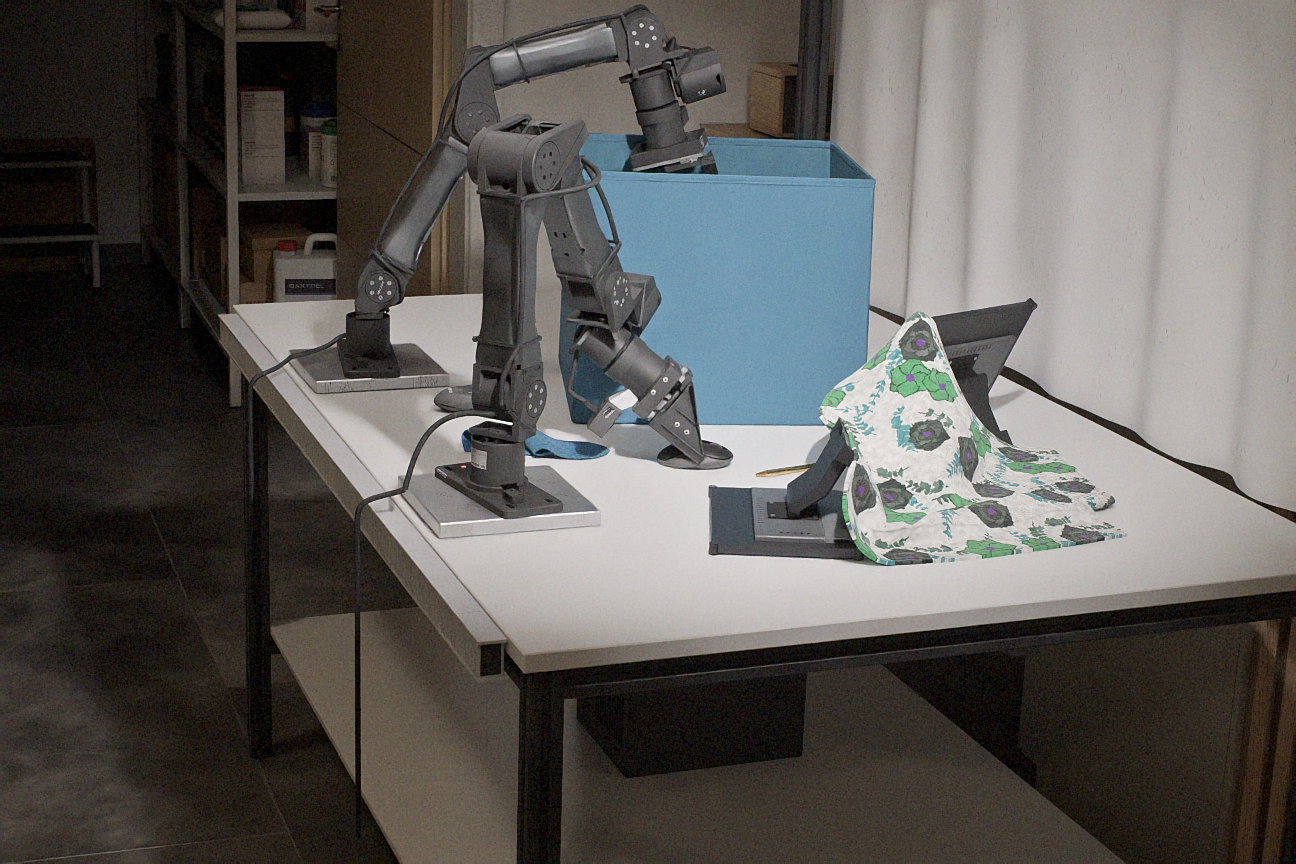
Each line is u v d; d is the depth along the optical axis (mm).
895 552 2440
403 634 3626
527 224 2463
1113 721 3298
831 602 2292
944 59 3380
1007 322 2873
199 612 4333
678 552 2428
